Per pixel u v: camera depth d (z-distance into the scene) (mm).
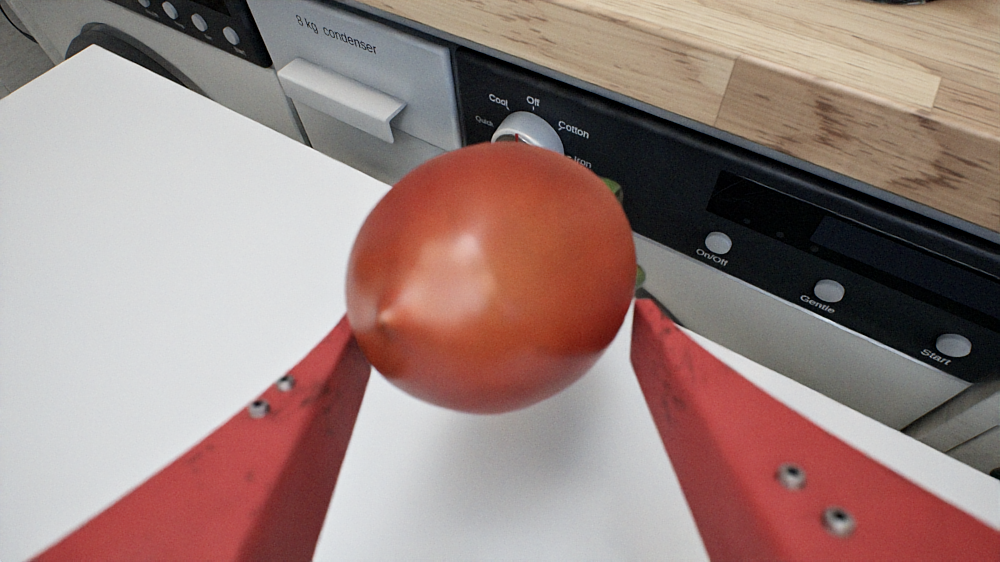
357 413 112
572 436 202
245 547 63
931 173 205
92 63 349
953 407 349
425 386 94
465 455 200
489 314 87
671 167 335
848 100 203
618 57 245
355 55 427
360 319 96
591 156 366
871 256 298
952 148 194
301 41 454
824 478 68
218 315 237
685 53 226
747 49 215
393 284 88
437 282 87
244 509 67
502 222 90
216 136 303
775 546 61
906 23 222
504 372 92
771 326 393
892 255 291
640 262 424
